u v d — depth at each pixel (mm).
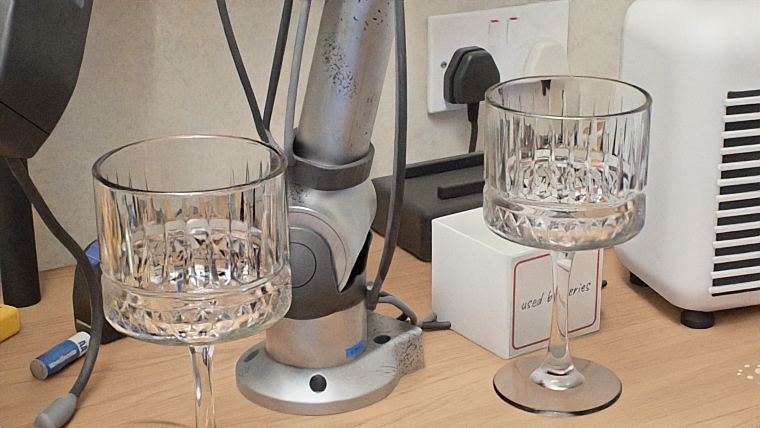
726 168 916
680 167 929
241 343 958
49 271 1085
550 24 1247
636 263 1004
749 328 974
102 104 1072
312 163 819
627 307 1010
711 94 903
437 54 1198
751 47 898
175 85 1097
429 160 1159
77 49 774
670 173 939
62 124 1062
